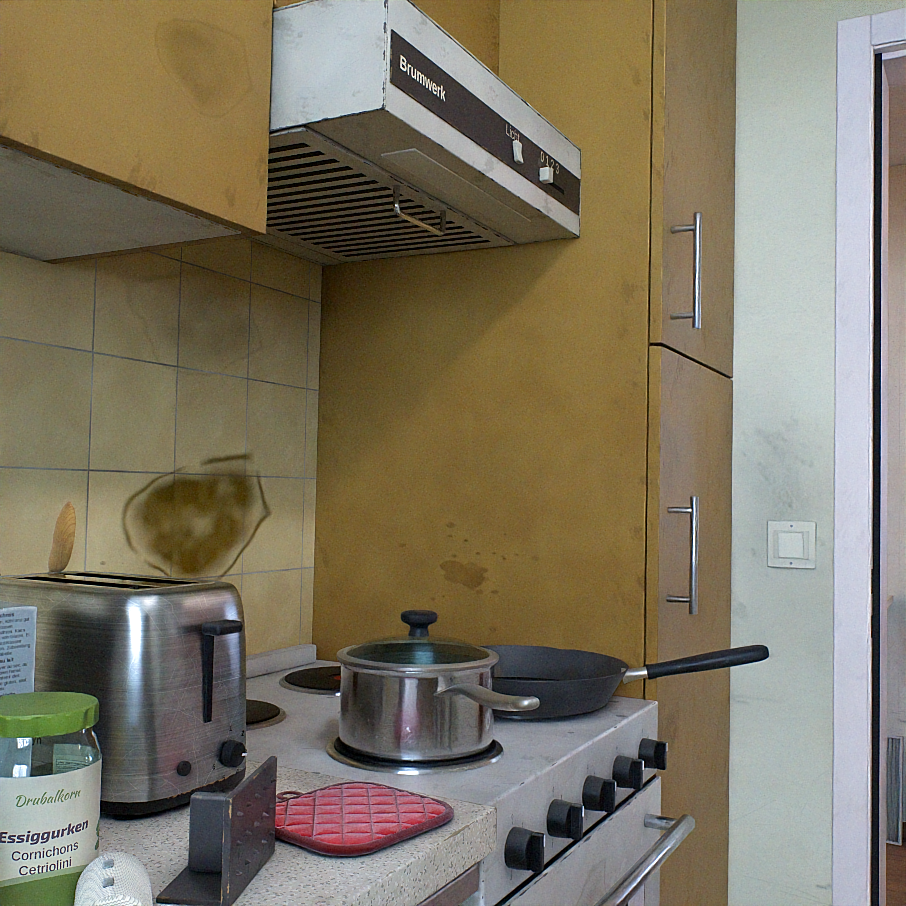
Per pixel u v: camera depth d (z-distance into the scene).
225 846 0.660
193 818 0.713
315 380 1.673
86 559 1.247
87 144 0.835
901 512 3.513
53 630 0.868
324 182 1.220
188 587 0.908
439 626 1.551
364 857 0.761
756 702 1.828
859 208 1.775
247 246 1.519
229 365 1.483
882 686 1.794
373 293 1.639
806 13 1.842
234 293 1.493
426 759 1.008
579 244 1.468
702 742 1.606
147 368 1.338
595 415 1.444
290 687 1.398
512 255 1.520
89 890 0.588
